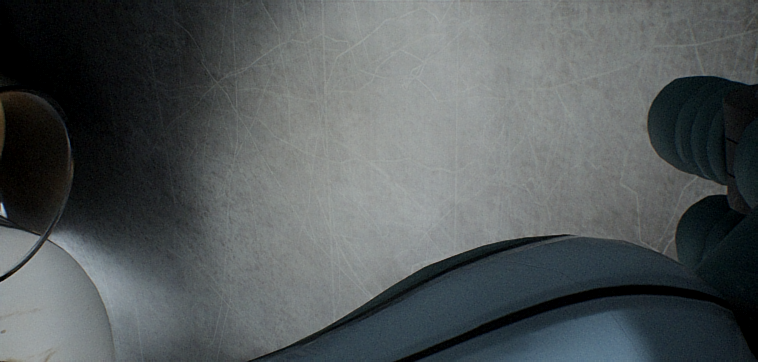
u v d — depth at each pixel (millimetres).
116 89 561
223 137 534
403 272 507
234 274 574
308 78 487
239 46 502
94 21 548
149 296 623
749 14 369
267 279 561
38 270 549
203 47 515
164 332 630
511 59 426
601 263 98
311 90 490
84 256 641
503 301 95
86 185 610
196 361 625
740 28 372
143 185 583
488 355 92
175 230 585
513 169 448
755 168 147
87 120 585
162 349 639
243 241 559
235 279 575
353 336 94
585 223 441
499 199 459
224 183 547
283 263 549
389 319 95
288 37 483
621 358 94
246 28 495
